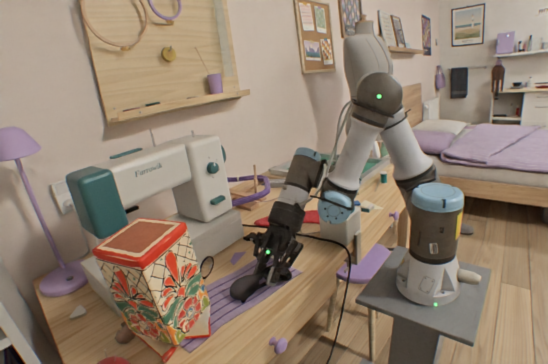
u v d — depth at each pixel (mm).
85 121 790
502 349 1059
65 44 715
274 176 1268
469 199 2374
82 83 767
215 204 730
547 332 1094
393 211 1039
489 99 3798
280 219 604
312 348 1252
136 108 829
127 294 391
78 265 735
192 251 445
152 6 829
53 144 733
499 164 1809
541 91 3100
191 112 1064
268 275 586
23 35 643
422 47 3269
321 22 1587
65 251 787
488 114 3873
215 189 750
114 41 795
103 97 800
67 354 472
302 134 1602
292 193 624
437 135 2348
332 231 737
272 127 1411
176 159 665
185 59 986
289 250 573
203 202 726
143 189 607
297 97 1527
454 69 3895
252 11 1210
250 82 1264
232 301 581
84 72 765
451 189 473
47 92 702
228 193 789
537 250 1588
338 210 520
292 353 1241
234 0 1128
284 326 595
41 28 668
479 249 1710
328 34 1662
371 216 847
